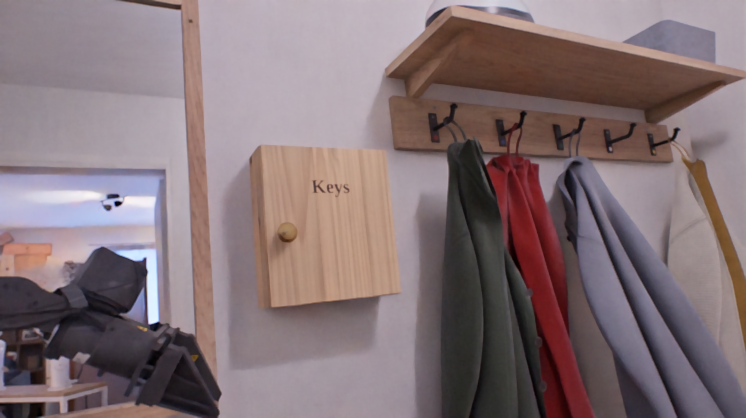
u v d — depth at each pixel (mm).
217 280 816
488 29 891
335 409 866
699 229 1243
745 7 1399
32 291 510
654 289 1036
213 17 900
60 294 568
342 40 1019
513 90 1199
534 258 1031
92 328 547
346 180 862
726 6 1444
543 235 1086
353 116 997
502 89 1185
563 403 953
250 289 838
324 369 870
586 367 1160
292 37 967
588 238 1056
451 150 940
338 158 863
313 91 966
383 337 934
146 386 524
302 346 860
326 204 836
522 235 1054
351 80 1011
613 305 965
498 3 929
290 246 793
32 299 509
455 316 872
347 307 912
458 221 905
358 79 1019
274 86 929
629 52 1050
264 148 804
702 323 994
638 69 1146
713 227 1255
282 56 949
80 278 558
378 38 1063
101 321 557
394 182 1012
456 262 889
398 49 1082
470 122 1112
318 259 811
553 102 1284
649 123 1430
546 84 1182
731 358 1197
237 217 851
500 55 1001
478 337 832
